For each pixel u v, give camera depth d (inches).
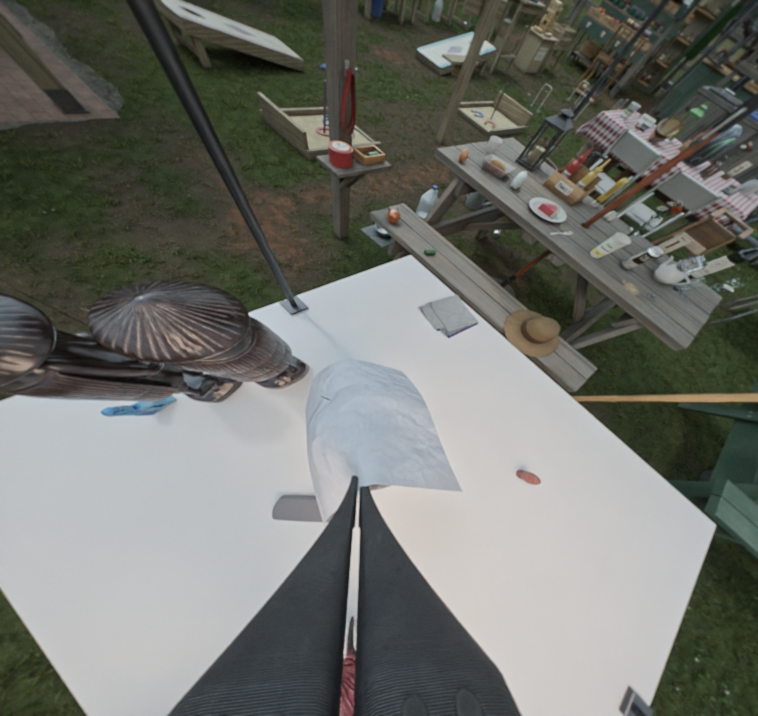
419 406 8.31
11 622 29.95
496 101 120.53
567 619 18.91
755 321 101.56
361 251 66.72
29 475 15.08
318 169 75.62
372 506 3.74
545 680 17.13
